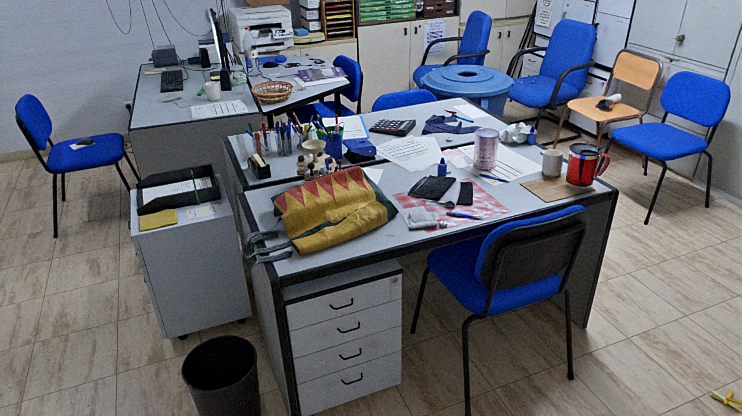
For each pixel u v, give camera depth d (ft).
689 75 10.552
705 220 10.553
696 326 7.988
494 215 6.287
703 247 9.755
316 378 6.275
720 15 10.498
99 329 8.214
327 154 7.661
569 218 5.639
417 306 7.608
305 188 6.302
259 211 6.496
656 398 6.868
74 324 8.325
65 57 13.159
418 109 9.510
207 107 9.833
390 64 15.211
